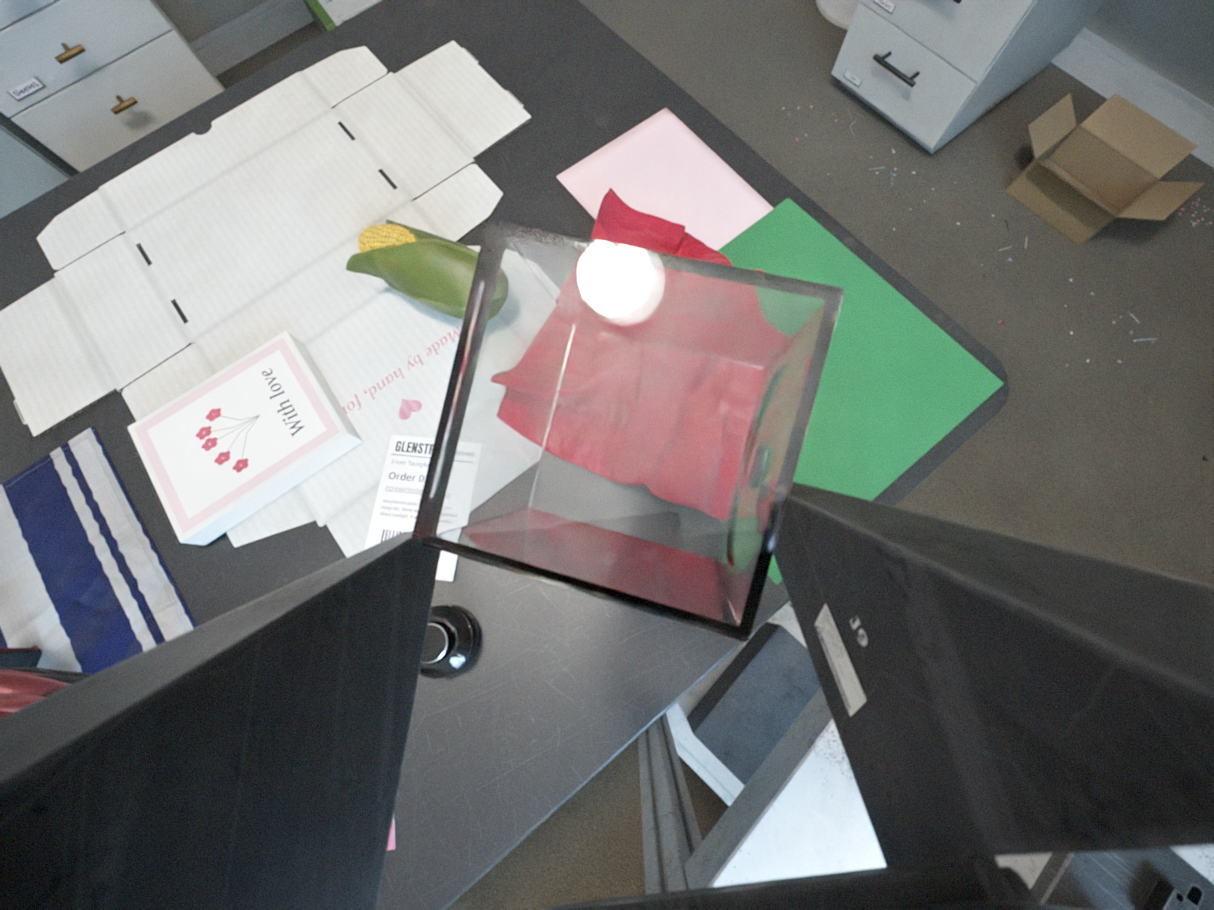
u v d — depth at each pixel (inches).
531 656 13.80
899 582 2.38
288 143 19.23
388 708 3.58
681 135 18.63
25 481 15.89
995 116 54.48
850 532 2.84
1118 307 47.56
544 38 20.35
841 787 12.11
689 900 2.14
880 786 2.91
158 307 17.40
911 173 52.88
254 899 2.24
